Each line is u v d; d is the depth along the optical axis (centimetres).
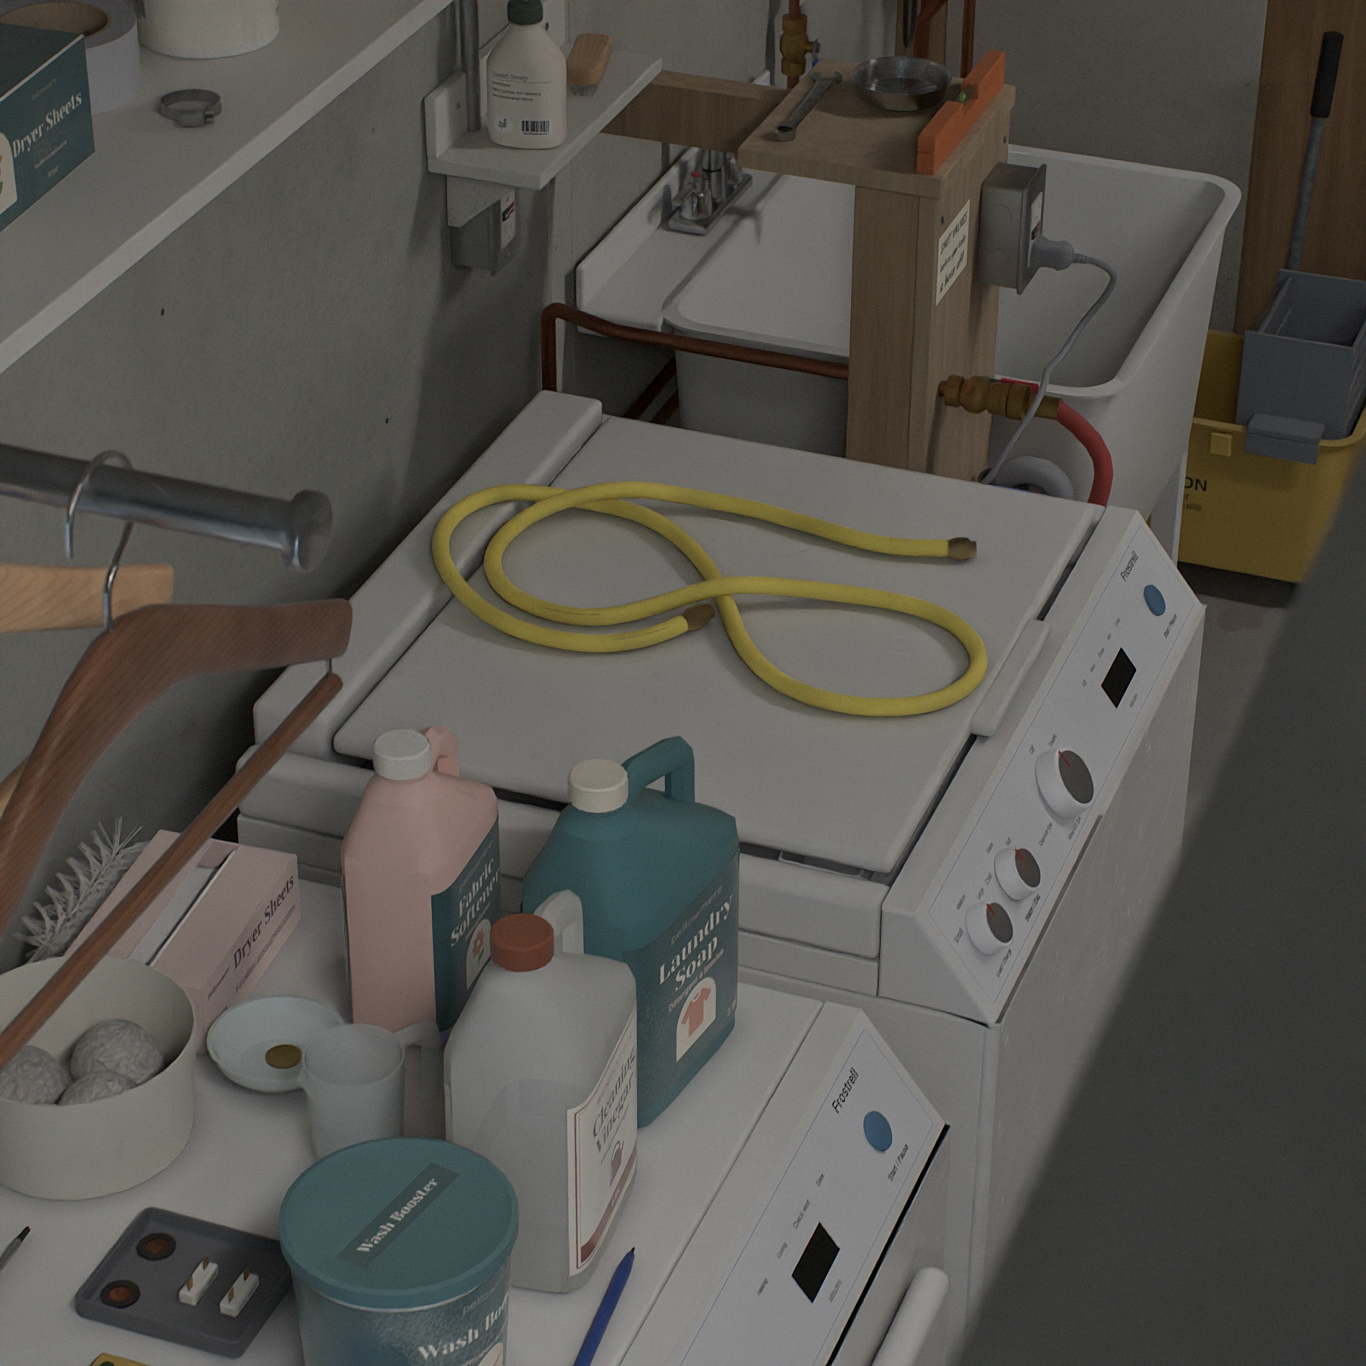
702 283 376.8
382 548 336.1
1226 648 477.1
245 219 294.0
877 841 267.2
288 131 240.0
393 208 322.7
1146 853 314.3
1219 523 479.1
